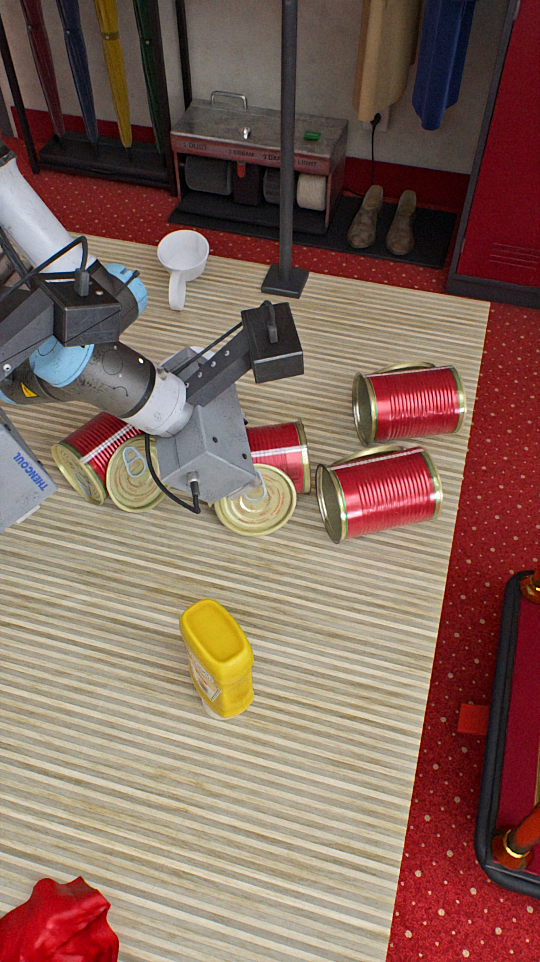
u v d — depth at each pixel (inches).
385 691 29.16
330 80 100.99
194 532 33.80
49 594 31.86
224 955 23.80
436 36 76.02
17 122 119.66
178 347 41.41
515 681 54.78
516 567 71.57
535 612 58.25
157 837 25.95
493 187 83.45
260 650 30.24
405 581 32.19
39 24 100.98
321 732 28.18
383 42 79.14
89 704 28.88
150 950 23.89
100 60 108.22
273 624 30.96
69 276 23.13
